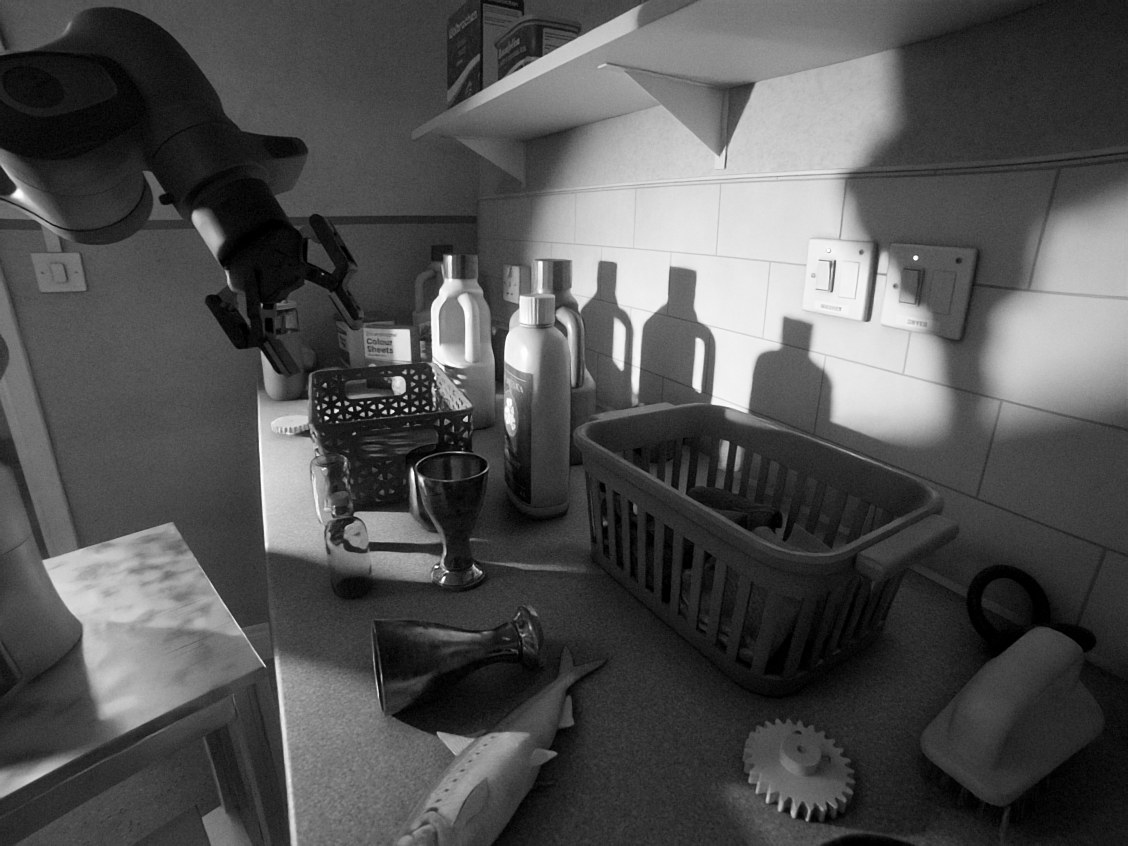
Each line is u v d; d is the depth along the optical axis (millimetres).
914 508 450
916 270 519
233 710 572
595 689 417
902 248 533
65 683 550
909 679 418
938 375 527
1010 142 452
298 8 1226
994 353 478
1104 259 402
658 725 383
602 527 556
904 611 500
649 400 968
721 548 403
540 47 851
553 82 731
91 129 406
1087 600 437
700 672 434
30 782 454
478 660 401
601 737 373
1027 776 303
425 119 1435
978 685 310
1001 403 478
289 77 1258
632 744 368
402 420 670
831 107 598
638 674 433
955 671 425
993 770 304
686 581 467
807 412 679
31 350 1162
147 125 436
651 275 920
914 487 453
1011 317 462
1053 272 431
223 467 1426
